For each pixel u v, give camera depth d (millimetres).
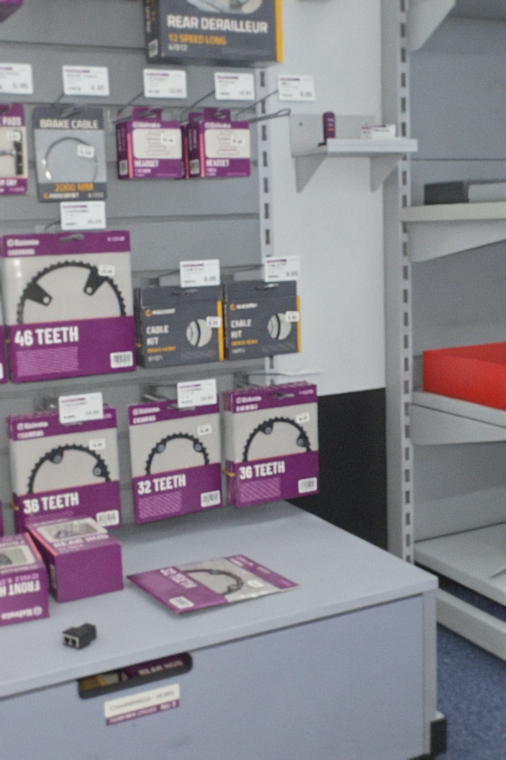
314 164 1913
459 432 1968
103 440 1645
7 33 1622
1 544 1493
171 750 1324
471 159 2144
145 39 1618
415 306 2123
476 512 2280
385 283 2108
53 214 1696
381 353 2138
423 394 2078
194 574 1535
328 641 1422
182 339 1675
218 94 1556
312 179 2003
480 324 2213
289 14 1931
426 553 2132
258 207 1877
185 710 1326
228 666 1349
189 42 1580
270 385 1814
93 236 1590
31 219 1680
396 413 2122
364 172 2058
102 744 1275
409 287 2073
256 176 1866
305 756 1430
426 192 2012
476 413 1925
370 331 2117
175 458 1722
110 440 1656
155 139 1580
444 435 2014
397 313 2079
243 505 1776
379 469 2175
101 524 1664
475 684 1820
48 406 1734
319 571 1548
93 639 1316
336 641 1429
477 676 1851
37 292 1558
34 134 1541
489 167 2168
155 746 1312
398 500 2150
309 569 1558
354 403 2122
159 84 1510
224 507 1914
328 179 2020
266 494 1796
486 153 2159
